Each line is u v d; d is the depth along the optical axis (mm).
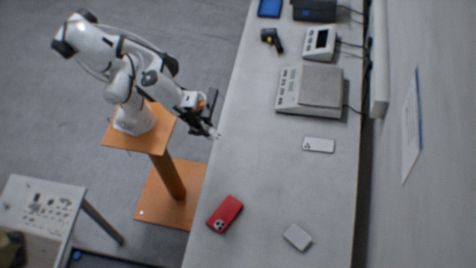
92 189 2880
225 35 3571
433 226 888
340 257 1649
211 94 1456
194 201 2757
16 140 3174
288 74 2115
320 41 2198
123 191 2852
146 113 1998
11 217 2006
